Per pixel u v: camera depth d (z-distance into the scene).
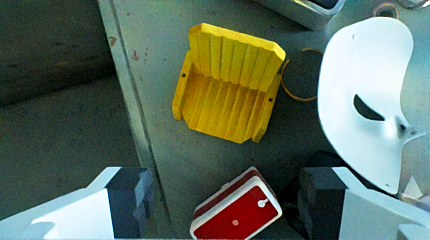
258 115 0.311
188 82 0.301
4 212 1.083
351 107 0.278
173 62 0.324
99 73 1.007
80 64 0.866
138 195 0.082
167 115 0.324
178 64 0.324
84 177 1.066
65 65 0.841
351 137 0.261
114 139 1.060
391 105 0.303
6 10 0.501
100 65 0.925
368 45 0.289
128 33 0.327
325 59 0.238
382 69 0.304
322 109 0.244
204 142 0.322
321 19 0.283
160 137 0.325
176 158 0.324
